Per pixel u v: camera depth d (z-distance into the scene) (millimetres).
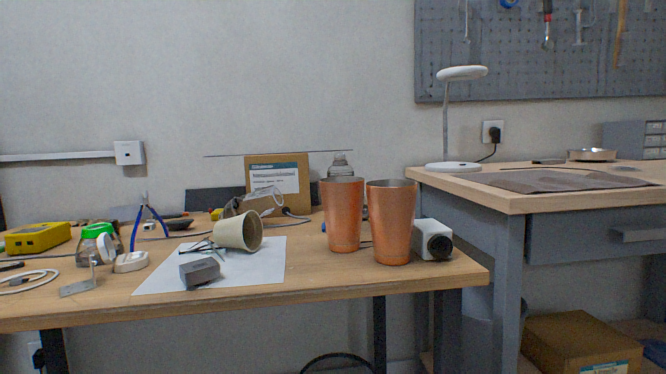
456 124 1189
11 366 1119
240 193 1111
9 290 562
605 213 674
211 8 1034
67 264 672
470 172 971
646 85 1241
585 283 1357
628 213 680
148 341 1165
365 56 1114
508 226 657
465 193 760
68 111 1026
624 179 690
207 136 1088
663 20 1213
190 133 1081
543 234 663
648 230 653
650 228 659
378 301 1149
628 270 1374
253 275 581
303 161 976
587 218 670
